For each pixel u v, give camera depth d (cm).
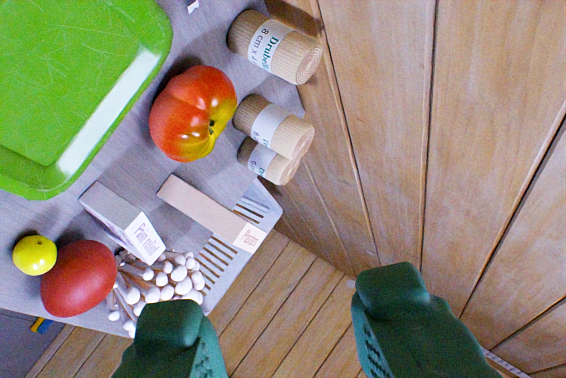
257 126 73.8
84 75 50.6
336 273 241.8
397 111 72.6
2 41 42.5
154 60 55.3
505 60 50.4
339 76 73.7
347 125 89.4
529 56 48.0
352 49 65.3
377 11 55.6
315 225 181.3
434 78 60.2
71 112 51.7
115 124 55.4
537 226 78.3
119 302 70.3
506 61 50.5
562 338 123.0
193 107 58.2
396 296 15.9
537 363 164.3
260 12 67.6
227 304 245.2
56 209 57.7
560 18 42.2
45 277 59.1
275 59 62.7
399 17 54.3
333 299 239.0
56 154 53.0
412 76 62.6
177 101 58.1
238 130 78.4
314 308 239.2
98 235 65.7
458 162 75.2
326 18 62.6
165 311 16.6
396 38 57.8
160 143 59.7
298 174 134.3
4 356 230.6
